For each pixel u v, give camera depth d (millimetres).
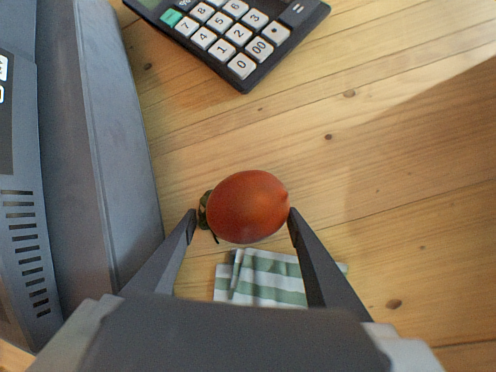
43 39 186
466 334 64
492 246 62
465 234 74
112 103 182
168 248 132
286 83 164
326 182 145
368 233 121
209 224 161
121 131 184
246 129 186
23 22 169
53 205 159
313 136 151
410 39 95
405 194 104
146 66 247
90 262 138
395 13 99
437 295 82
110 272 130
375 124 119
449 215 82
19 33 163
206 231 202
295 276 150
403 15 95
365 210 124
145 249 173
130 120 205
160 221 210
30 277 130
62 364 53
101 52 189
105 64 190
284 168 166
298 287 147
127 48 263
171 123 227
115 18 252
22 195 141
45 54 181
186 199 215
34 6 186
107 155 157
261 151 178
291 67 160
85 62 161
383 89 113
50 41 179
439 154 88
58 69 168
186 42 202
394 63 106
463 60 72
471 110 72
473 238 71
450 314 74
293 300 148
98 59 180
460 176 78
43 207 154
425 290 88
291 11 140
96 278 135
